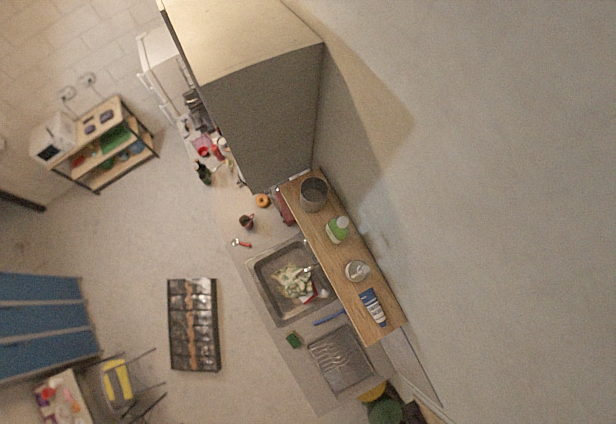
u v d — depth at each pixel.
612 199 0.135
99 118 1.869
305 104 0.658
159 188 2.644
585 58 0.112
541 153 0.192
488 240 0.326
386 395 1.804
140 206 2.584
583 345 0.196
